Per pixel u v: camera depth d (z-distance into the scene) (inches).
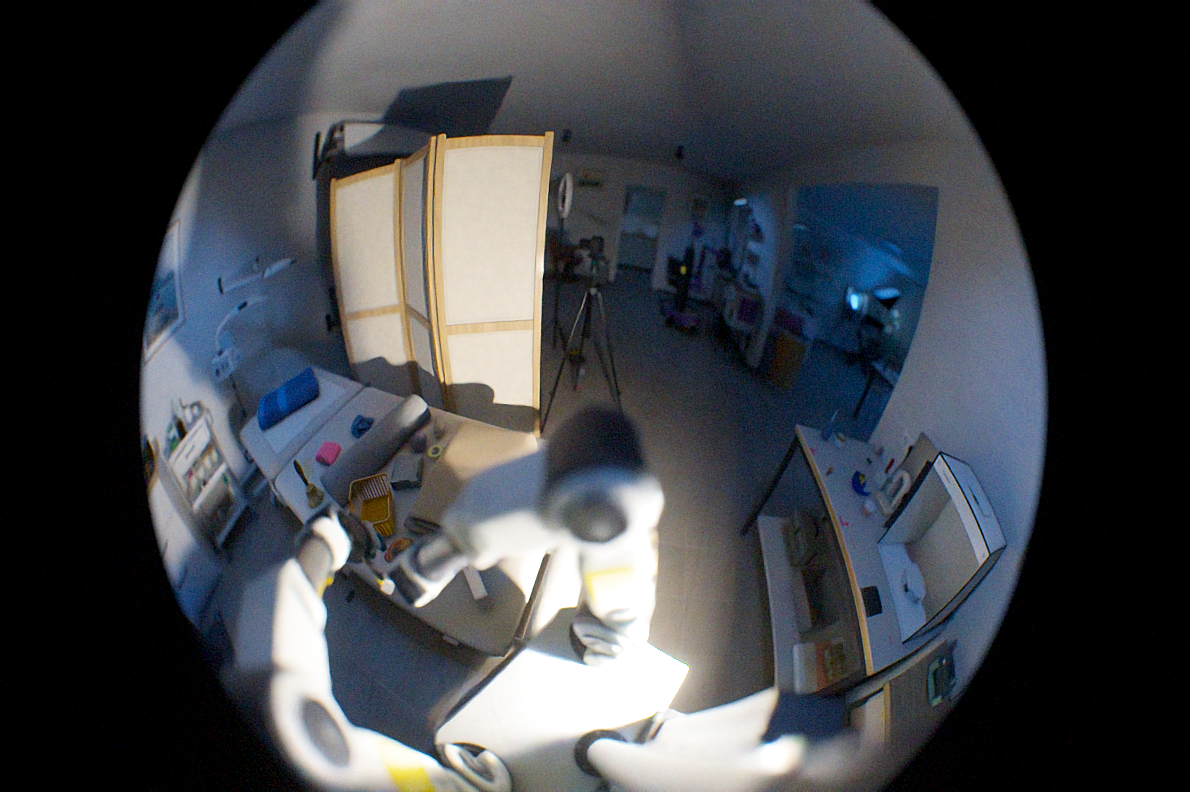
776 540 52.87
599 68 52.62
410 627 37.42
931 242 52.65
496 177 34.73
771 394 121.32
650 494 8.18
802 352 114.31
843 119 32.32
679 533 62.99
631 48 39.78
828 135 45.13
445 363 46.83
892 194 49.01
